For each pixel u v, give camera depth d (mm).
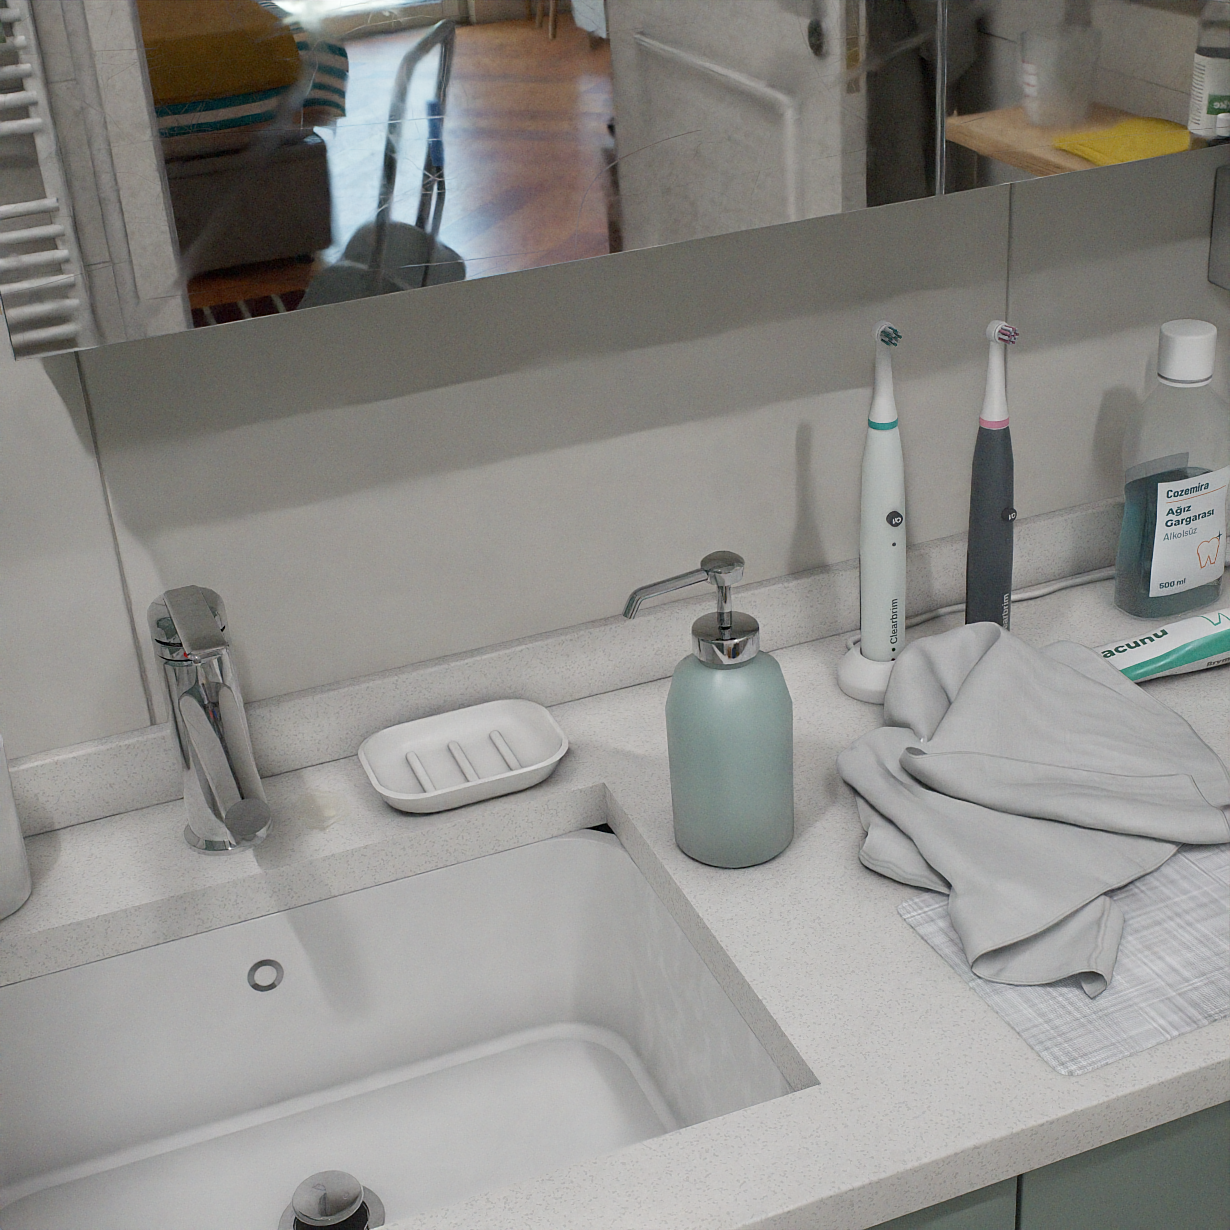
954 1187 878
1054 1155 895
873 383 1250
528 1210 854
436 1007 1179
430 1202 1086
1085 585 1350
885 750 1118
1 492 1071
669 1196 855
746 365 1209
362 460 1142
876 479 1168
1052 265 1260
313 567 1160
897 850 1044
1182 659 1214
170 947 1103
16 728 1135
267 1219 1083
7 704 1127
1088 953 958
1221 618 1222
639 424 1199
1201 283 1311
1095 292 1282
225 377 1089
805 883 1058
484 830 1148
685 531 1246
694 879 1069
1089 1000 952
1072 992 958
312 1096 1167
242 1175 1116
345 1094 1171
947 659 1166
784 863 1076
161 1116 1137
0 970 1069
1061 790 1068
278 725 1182
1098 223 1259
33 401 1055
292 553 1151
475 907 1166
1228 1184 975
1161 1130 935
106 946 1087
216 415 1097
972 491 1193
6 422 1055
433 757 1194
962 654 1170
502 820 1150
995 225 1232
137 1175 1122
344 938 1141
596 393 1179
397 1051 1180
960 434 1292
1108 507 1348
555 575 1224
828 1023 952
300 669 1187
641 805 1139
